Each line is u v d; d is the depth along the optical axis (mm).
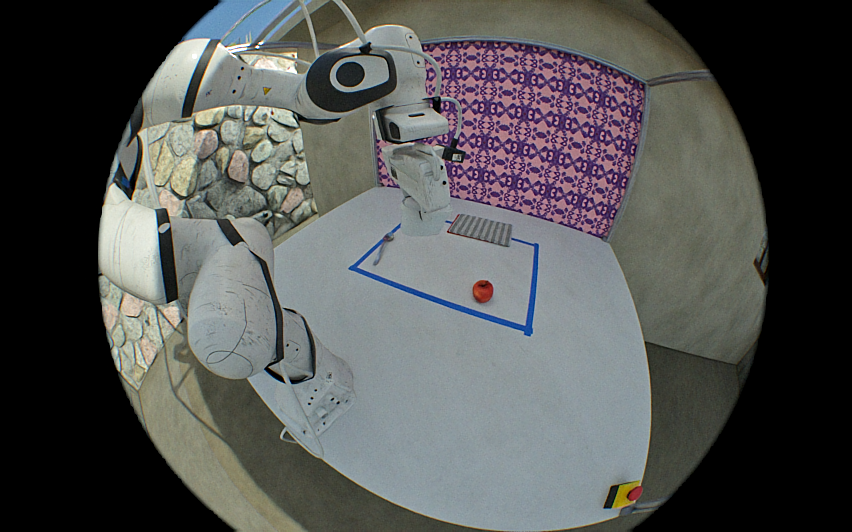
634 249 918
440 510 175
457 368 437
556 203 964
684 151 395
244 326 114
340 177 1734
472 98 824
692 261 628
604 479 142
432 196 261
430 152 232
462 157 329
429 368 437
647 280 942
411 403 369
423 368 437
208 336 85
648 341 1129
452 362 450
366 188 1675
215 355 87
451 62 727
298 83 181
